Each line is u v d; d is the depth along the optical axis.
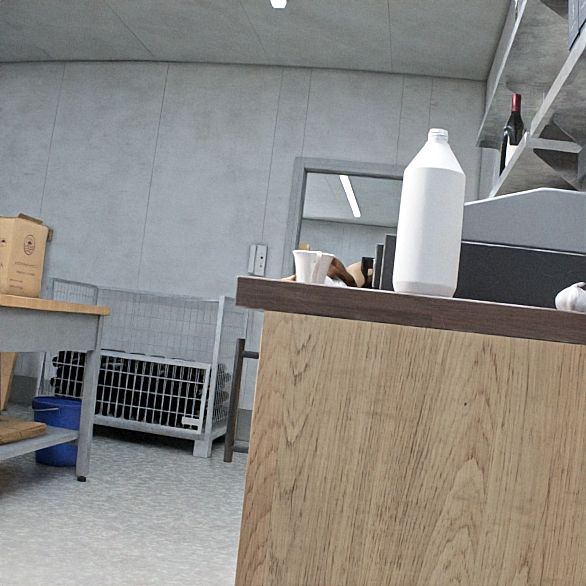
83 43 5.288
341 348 0.917
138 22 4.812
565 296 0.988
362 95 5.355
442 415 0.894
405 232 0.934
